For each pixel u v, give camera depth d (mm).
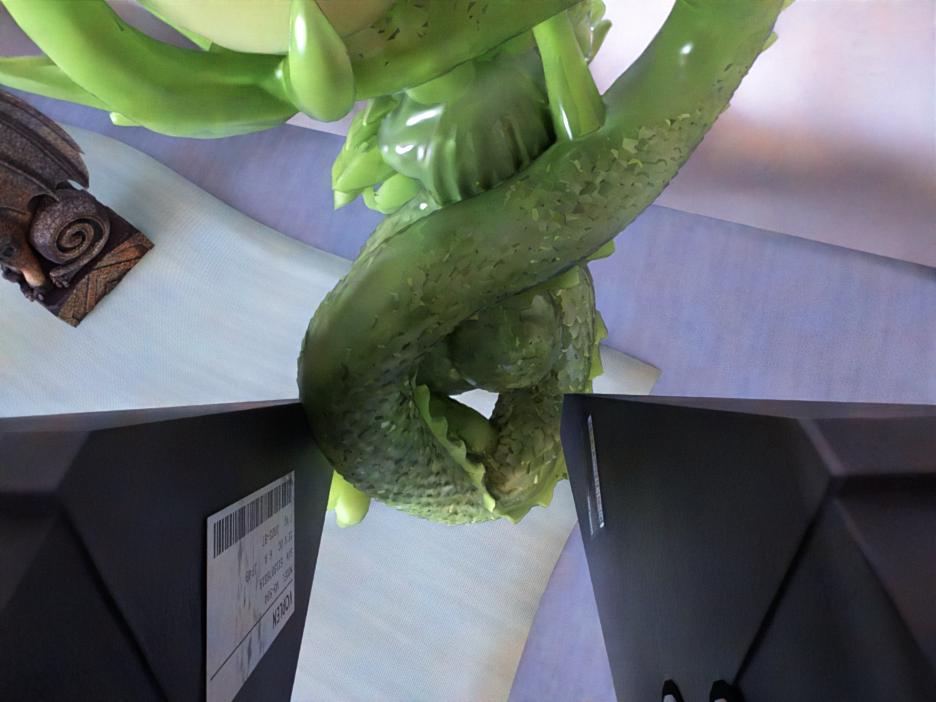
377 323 84
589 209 86
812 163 274
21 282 222
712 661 58
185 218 241
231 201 243
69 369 224
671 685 68
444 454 120
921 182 263
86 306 228
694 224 222
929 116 234
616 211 88
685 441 64
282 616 87
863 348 200
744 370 201
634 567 82
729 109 261
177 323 226
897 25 207
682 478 65
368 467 104
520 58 88
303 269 229
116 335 227
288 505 91
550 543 188
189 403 215
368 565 191
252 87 57
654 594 74
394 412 97
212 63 54
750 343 204
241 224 238
